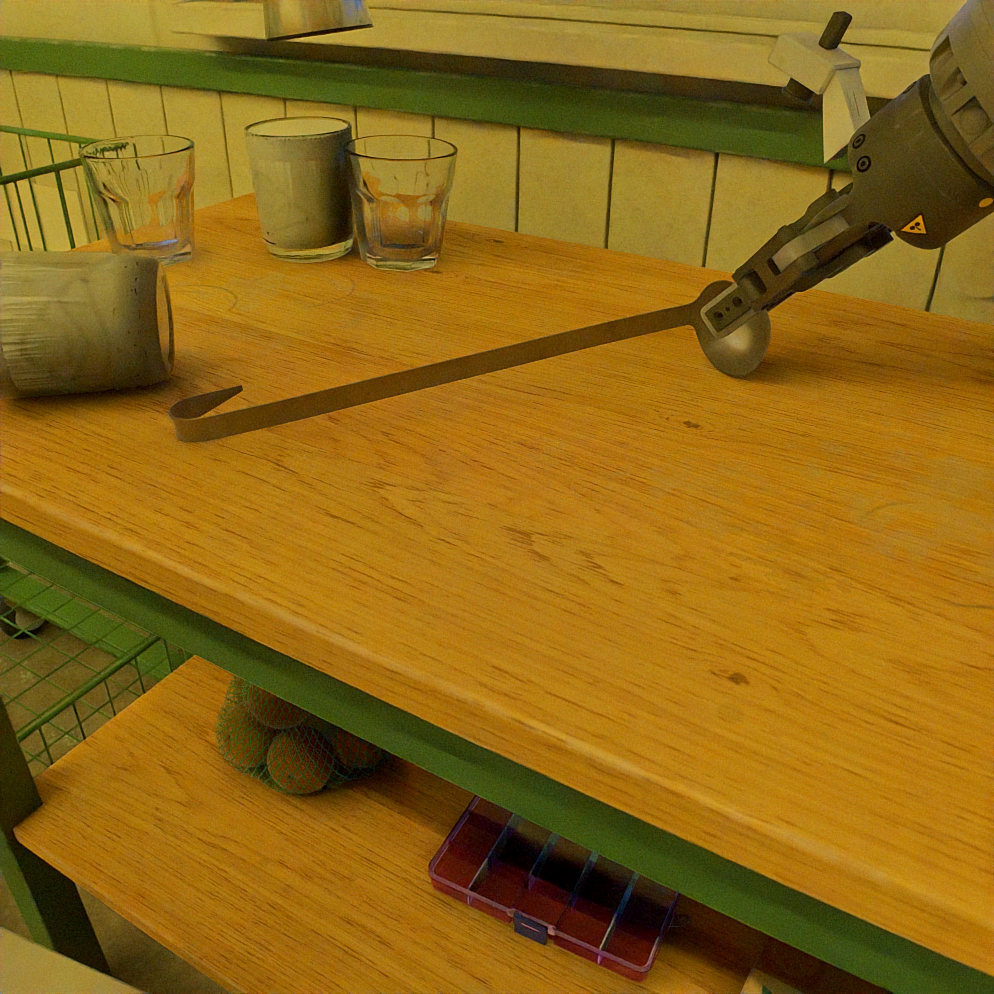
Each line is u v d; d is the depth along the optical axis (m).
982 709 0.341
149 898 0.777
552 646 0.369
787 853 0.296
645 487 0.471
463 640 0.371
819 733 0.330
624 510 0.453
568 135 0.839
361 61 0.926
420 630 0.376
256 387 0.563
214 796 0.871
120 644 1.326
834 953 0.350
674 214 0.822
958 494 0.469
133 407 0.539
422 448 0.502
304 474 0.478
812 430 0.525
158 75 1.045
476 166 0.902
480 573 0.409
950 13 0.670
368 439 0.510
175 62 1.024
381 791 0.880
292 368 0.587
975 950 0.274
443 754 0.421
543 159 0.862
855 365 0.602
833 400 0.558
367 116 0.940
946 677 0.355
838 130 0.477
